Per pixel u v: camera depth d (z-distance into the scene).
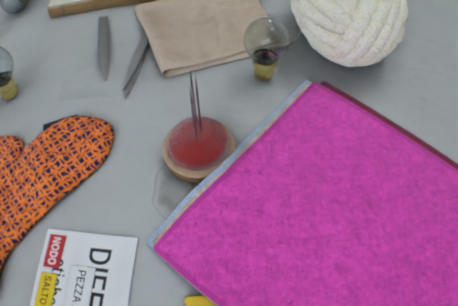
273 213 0.300
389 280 0.265
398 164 0.324
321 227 0.293
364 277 0.268
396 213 0.297
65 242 0.292
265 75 0.382
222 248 0.280
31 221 0.296
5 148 0.338
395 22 0.321
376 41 0.329
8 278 0.273
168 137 0.333
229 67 0.405
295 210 0.302
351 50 0.343
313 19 0.346
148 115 0.368
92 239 0.294
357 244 0.283
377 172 0.320
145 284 0.275
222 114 0.367
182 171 0.313
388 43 0.336
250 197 0.308
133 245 0.291
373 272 0.270
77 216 0.307
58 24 0.466
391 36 0.331
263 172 0.322
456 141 0.346
